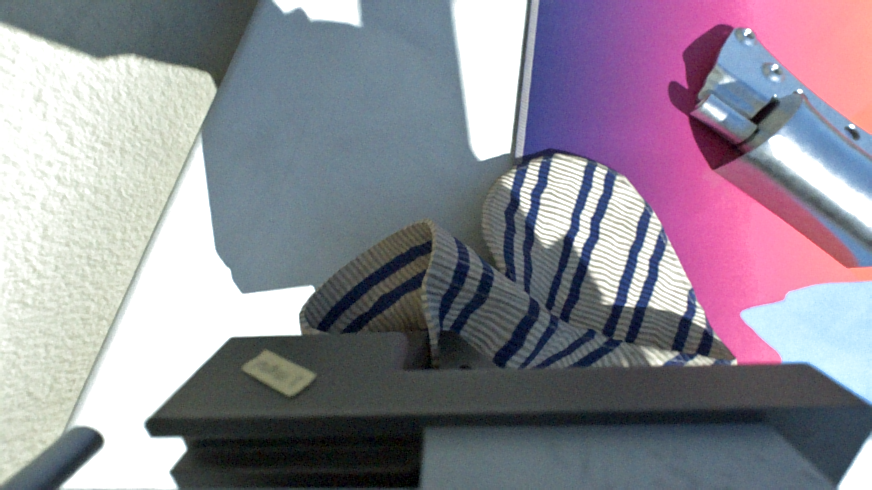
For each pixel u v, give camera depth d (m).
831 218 0.129
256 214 0.143
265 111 0.150
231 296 0.137
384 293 0.117
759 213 0.143
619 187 0.140
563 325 0.109
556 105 0.150
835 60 0.156
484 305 0.101
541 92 0.151
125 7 0.132
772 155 0.127
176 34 0.155
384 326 0.117
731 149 0.144
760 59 0.147
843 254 0.136
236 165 0.146
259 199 0.144
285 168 0.146
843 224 0.128
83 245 0.143
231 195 0.144
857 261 0.134
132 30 0.137
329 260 0.140
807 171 0.125
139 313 0.135
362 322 0.116
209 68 0.179
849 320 0.137
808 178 0.126
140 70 0.145
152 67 0.149
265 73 0.153
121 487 0.125
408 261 0.116
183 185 0.145
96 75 0.129
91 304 0.155
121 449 0.127
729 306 0.137
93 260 0.149
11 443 0.139
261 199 0.144
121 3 0.130
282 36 0.156
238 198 0.143
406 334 0.090
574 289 0.133
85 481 0.126
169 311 0.136
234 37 0.189
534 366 0.120
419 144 0.149
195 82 0.173
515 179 0.137
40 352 0.139
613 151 0.147
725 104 0.138
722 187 0.145
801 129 0.122
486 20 0.159
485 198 0.132
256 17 0.158
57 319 0.142
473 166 0.147
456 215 0.144
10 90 0.107
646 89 0.152
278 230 0.142
